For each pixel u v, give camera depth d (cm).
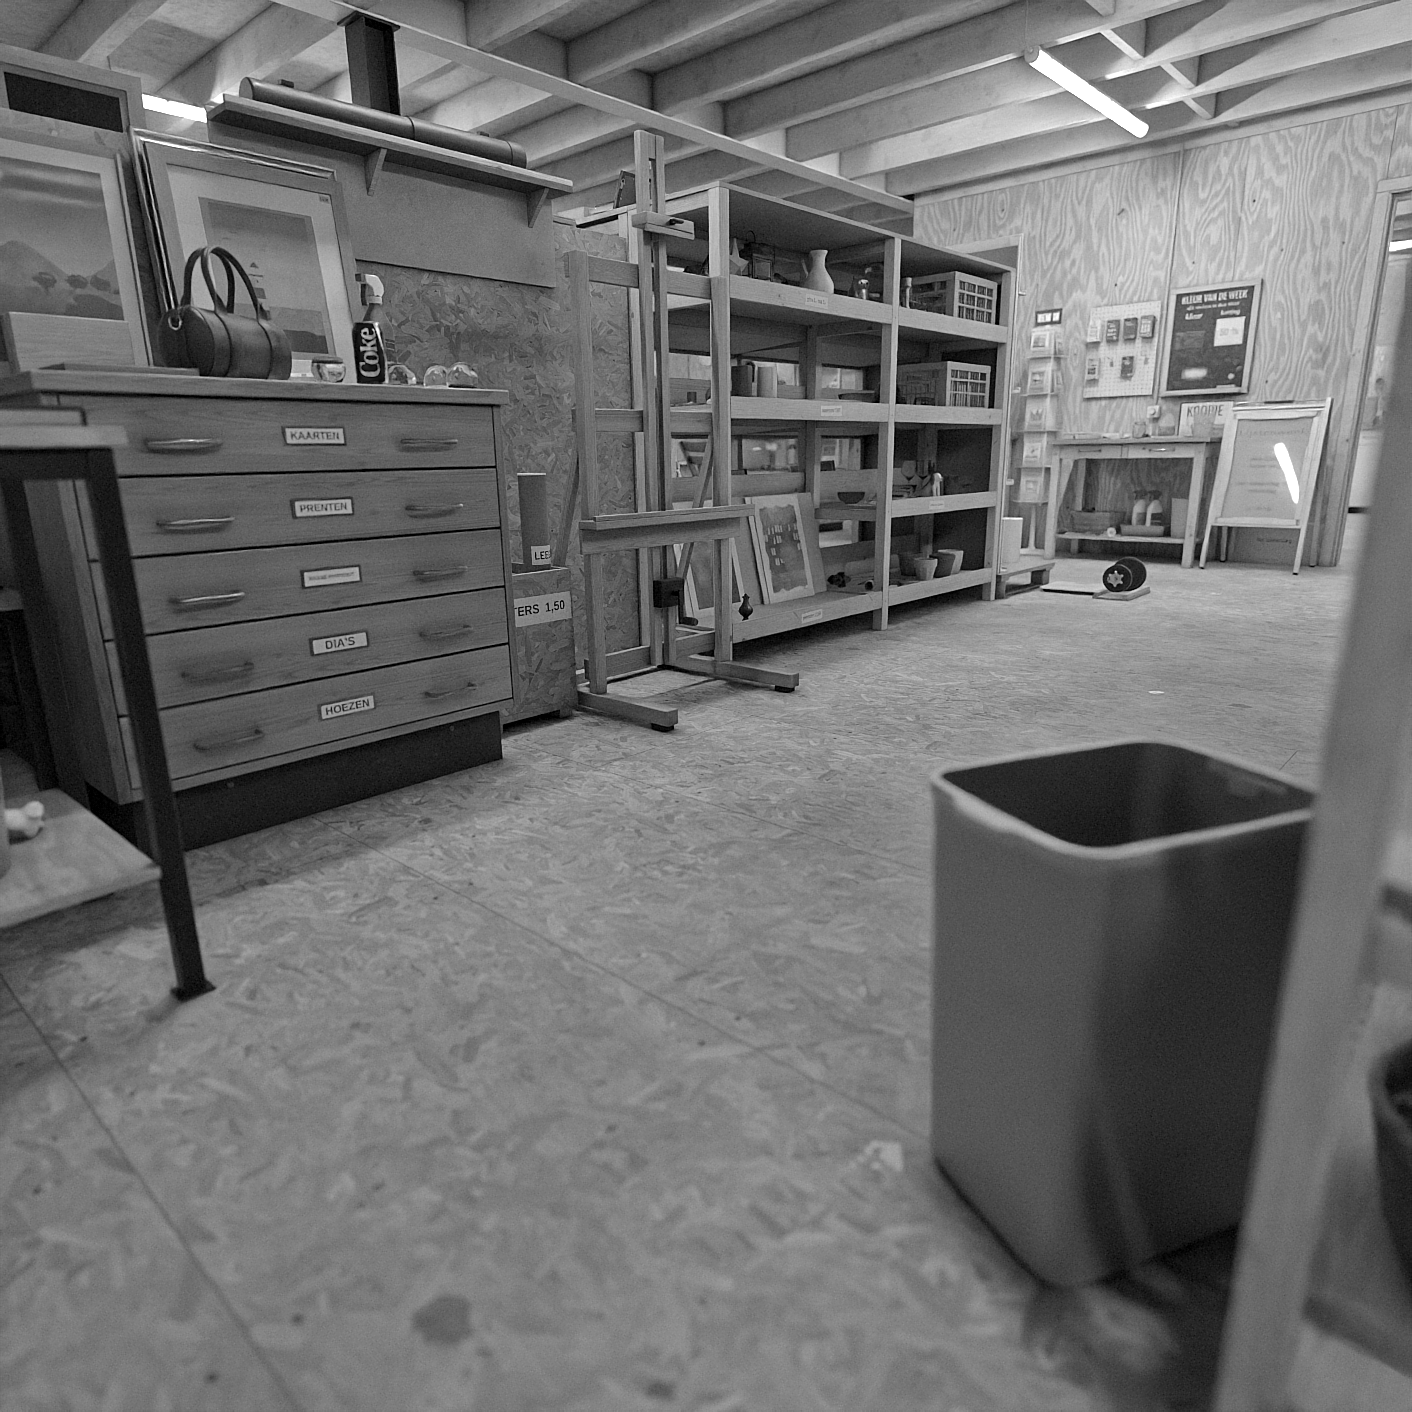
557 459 297.2
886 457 366.0
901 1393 73.3
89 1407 73.4
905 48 463.1
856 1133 101.4
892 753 228.2
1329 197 522.3
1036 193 626.2
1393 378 44.7
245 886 162.9
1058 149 587.5
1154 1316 79.4
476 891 159.5
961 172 631.2
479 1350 77.5
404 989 130.4
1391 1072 79.2
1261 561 576.0
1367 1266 72.2
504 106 495.8
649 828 185.0
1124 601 445.6
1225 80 474.2
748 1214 90.8
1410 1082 80.1
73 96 192.9
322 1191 94.6
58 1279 84.9
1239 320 561.5
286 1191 94.7
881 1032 118.9
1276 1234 56.7
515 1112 105.5
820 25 428.5
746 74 459.9
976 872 80.9
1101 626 384.6
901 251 370.5
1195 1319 79.1
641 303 255.4
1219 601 440.8
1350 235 519.5
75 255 181.9
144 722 119.4
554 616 254.8
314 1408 73.0
